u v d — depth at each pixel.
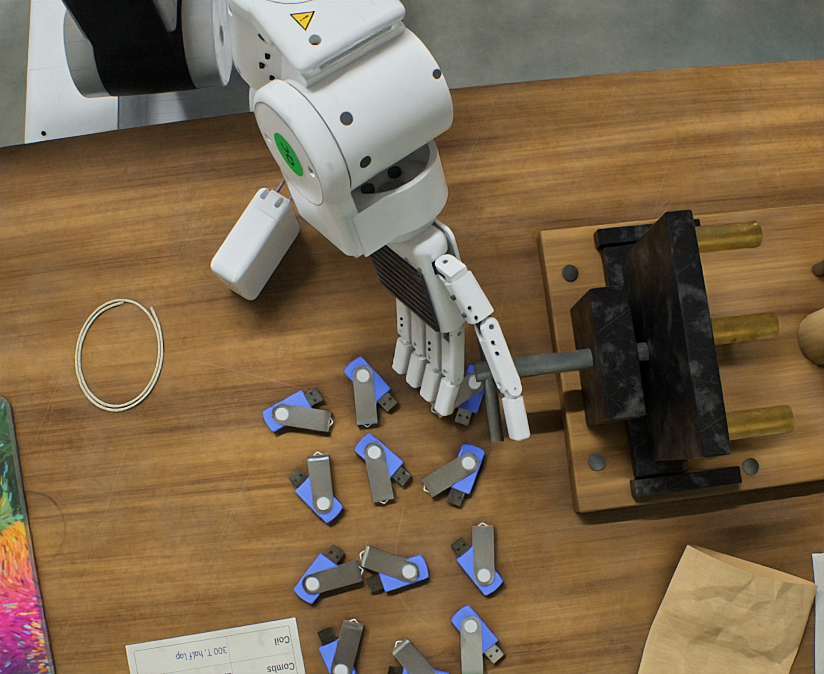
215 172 0.772
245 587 0.724
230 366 0.749
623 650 0.715
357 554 0.727
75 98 1.291
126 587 0.724
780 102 0.778
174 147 0.775
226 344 0.751
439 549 0.727
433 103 0.501
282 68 0.493
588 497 0.708
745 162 0.770
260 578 0.725
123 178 0.772
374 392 0.734
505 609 0.720
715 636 0.707
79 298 0.758
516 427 0.581
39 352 0.752
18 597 0.720
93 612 0.722
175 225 0.766
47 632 0.717
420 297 0.600
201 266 0.760
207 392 0.746
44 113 1.288
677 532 0.727
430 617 0.720
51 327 0.754
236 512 0.732
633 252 0.675
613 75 0.782
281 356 0.749
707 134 0.774
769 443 0.713
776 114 0.776
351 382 0.746
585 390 0.702
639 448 0.697
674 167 0.769
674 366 0.607
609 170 0.769
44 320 0.755
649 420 0.684
